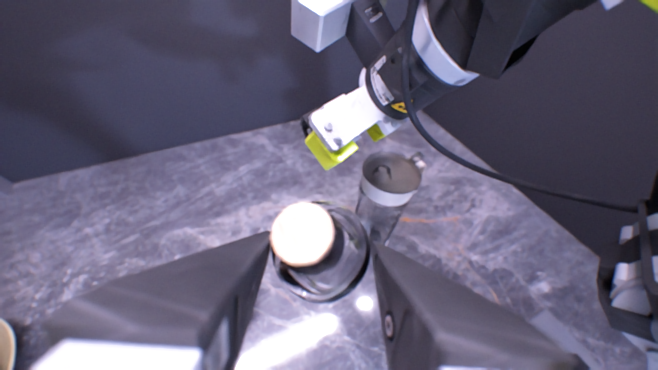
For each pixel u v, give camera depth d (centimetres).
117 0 35.8
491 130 54.6
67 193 47.0
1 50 34.5
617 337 34.7
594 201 15.0
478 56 11.0
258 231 43.4
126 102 46.0
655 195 13.6
